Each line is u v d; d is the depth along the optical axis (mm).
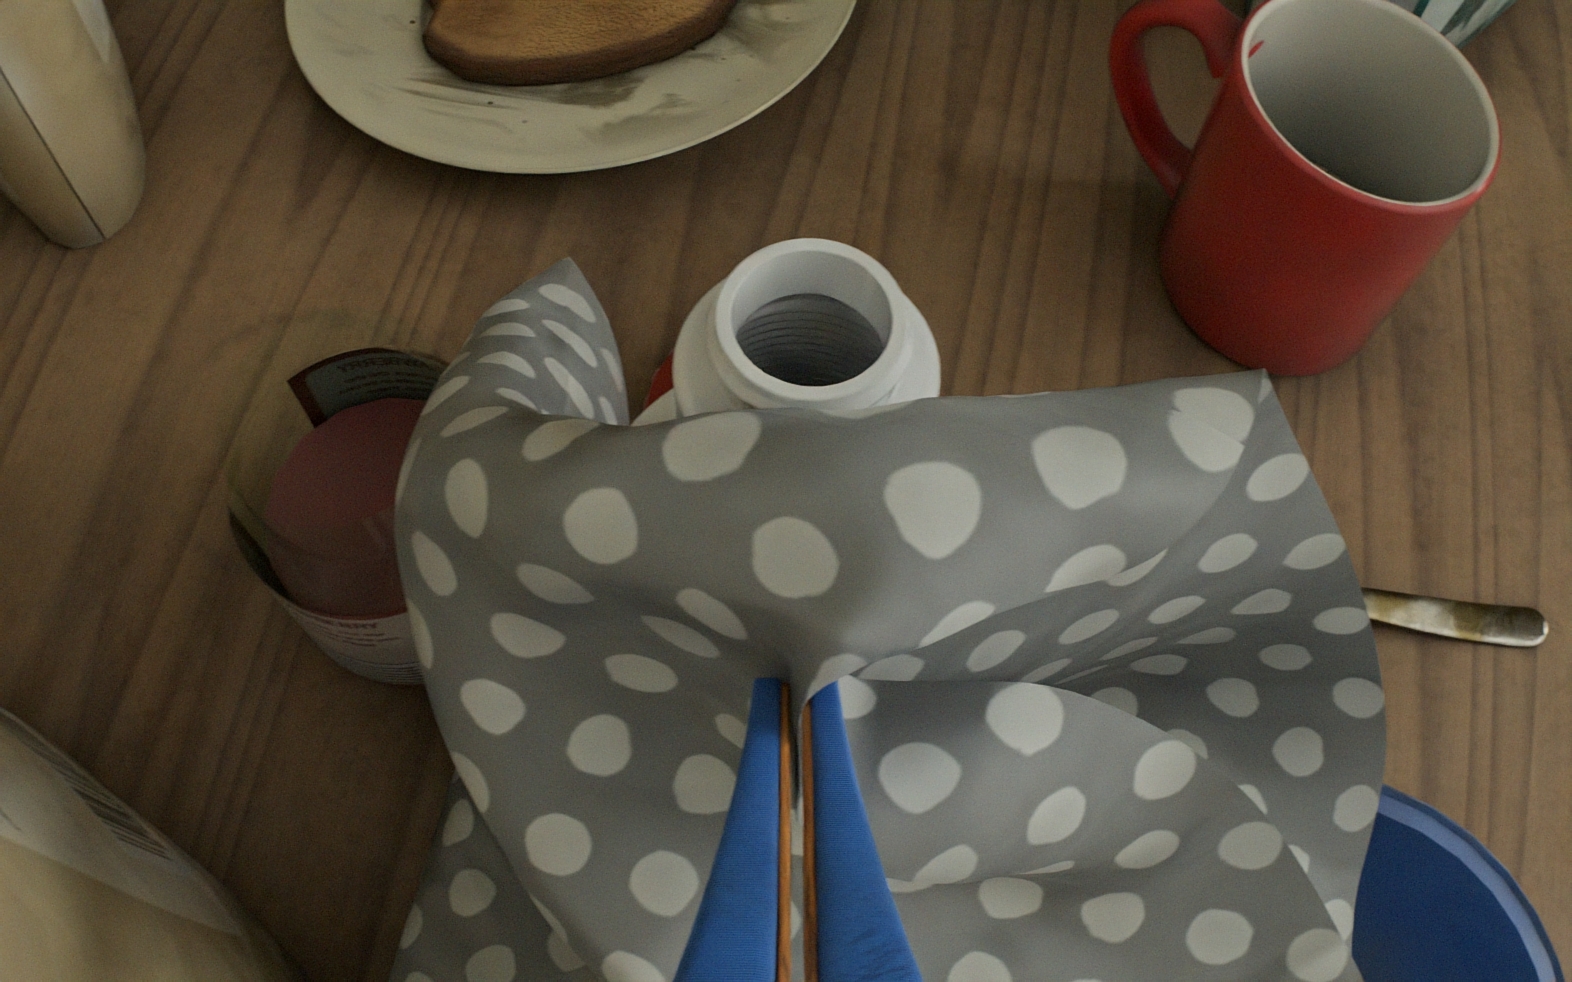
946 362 406
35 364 398
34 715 351
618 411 302
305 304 409
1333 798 283
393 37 445
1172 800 217
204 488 382
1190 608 250
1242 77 335
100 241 417
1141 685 296
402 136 414
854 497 167
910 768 196
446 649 221
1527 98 465
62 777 256
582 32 435
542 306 307
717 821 234
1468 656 370
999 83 452
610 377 305
